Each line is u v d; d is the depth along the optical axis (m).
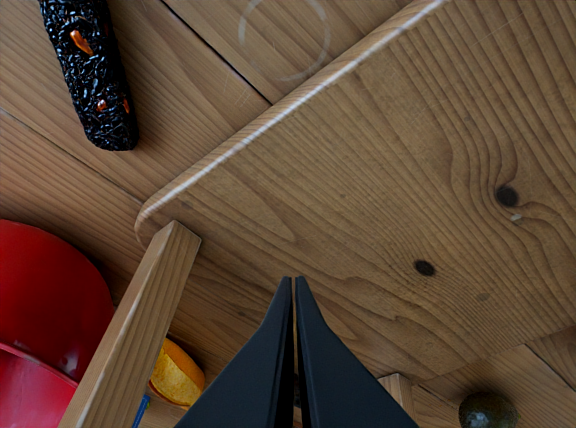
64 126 0.332
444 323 0.442
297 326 0.111
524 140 0.293
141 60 0.294
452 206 0.335
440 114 0.282
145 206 0.360
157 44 0.286
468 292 0.406
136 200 0.381
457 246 0.365
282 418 0.086
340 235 0.361
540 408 0.626
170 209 0.348
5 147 0.347
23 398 0.458
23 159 0.354
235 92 0.307
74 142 0.341
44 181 0.369
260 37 0.281
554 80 0.264
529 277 0.389
